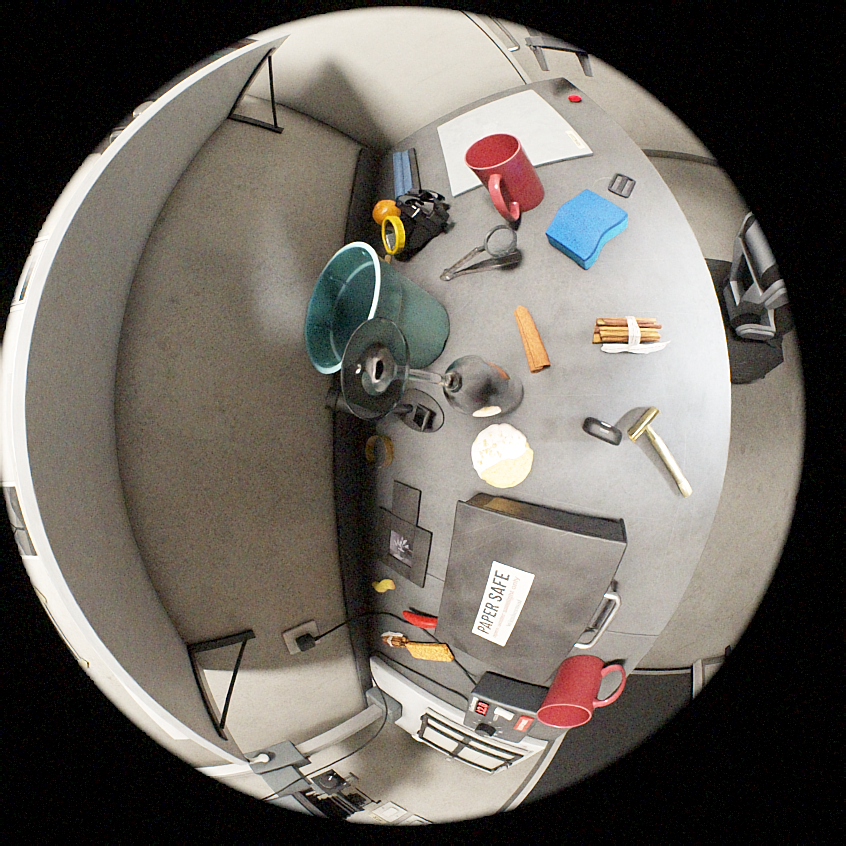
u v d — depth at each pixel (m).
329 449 0.453
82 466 0.084
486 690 0.224
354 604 0.474
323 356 0.320
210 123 0.113
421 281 0.377
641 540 0.163
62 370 0.054
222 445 0.308
